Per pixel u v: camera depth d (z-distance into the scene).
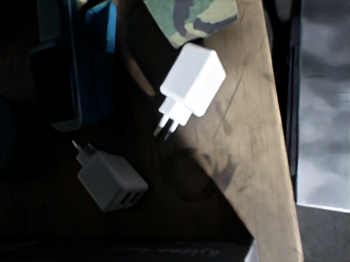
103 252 0.153
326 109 0.226
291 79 0.806
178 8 0.148
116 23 0.264
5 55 0.342
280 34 1.061
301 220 0.886
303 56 0.244
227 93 0.196
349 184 0.207
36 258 0.149
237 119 0.188
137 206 0.207
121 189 0.172
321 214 0.865
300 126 0.232
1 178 0.260
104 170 0.180
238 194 0.176
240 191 0.176
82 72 0.198
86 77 0.202
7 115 0.261
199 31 0.169
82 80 0.195
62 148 0.258
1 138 0.247
